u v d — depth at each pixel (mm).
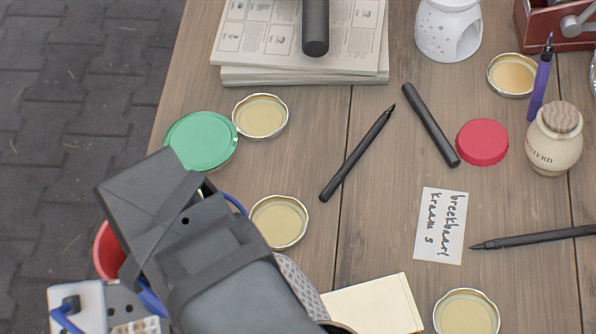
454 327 860
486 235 924
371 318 859
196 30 1116
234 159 991
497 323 861
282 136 1010
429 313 871
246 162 988
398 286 880
